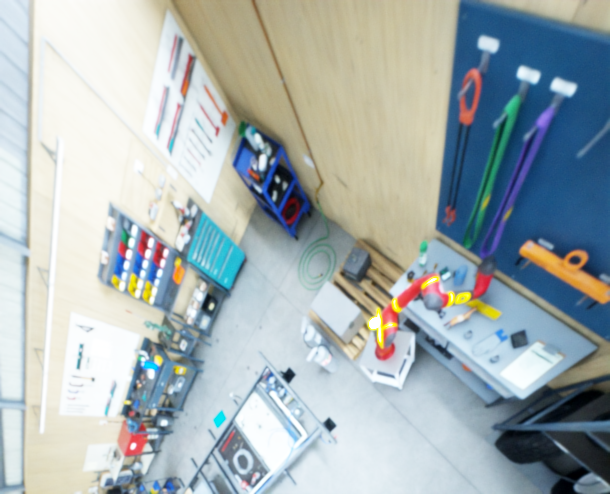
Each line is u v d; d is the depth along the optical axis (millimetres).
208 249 3348
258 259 3751
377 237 2456
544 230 1136
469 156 1140
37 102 2032
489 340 1656
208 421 5001
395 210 1898
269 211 3306
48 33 1854
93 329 3552
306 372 3521
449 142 1162
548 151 907
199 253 3303
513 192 1048
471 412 2474
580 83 729
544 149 911
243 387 4295
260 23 1480
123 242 2969
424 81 1058
